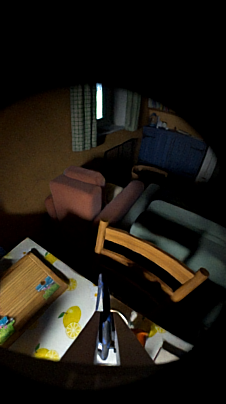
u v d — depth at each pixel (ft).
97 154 4.845
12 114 2.101
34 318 1.224
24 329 1.159
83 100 2.799
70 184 2.713
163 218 2.153
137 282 3.180
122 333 0.236
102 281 0.404
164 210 2.113
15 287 1.443
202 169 6.113
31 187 3.285
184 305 2.596
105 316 0.333
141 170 6.626
